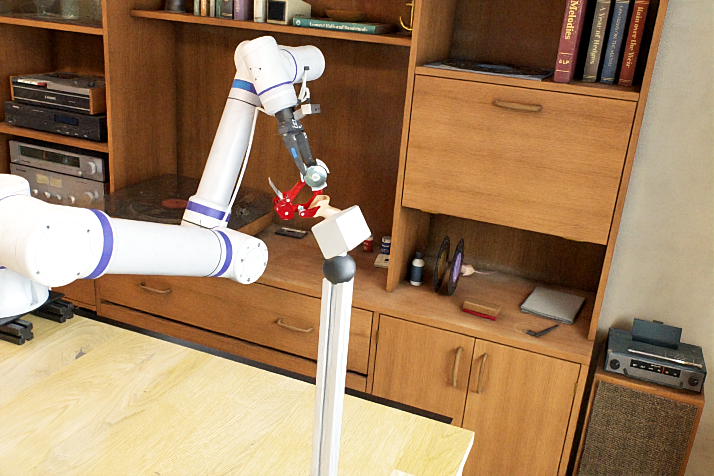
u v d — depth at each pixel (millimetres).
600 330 2230
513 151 1798
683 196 2019
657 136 1999
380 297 2021
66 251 1411
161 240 1661
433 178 1903
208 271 1829
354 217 554
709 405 2165
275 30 2075
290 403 1383
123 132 2339
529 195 1815
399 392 2031
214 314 2216
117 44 2229
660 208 2053
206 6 2229
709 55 1891
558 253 2186
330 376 590
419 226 2205
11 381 1381
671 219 2050
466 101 1807
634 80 1932
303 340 2110
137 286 2309
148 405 1340
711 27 1870
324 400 606
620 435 1990
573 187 1766
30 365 1441
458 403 1965
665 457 1953
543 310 1996
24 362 1450
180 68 2526
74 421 1275
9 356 1467
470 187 1870
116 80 2258
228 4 2167
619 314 2191
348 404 1396
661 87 1959
